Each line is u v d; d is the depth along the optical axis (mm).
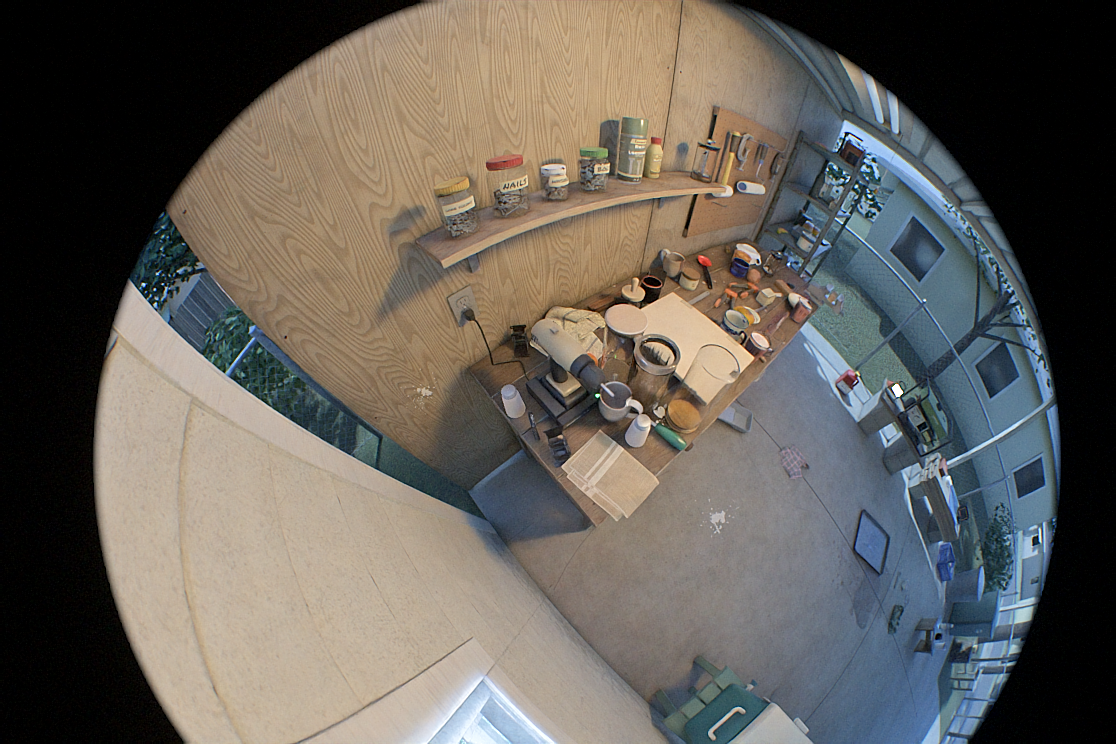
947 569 1087
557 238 657
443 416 960
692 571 1466
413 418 853
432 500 875
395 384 695
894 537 1438
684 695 1213
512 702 381
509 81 183
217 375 152
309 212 204
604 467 741
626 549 1514
